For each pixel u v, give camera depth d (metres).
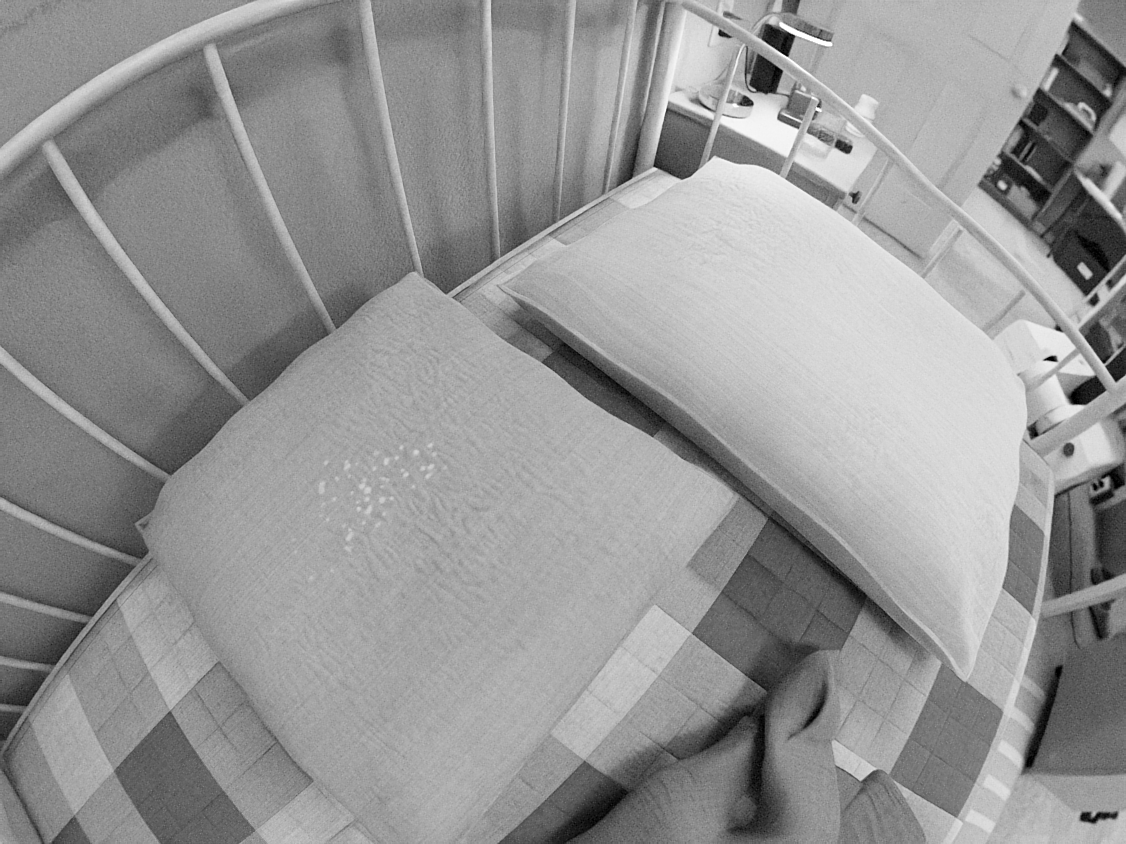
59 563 0.297
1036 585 0.368
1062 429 0.457
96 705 0.245
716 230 0.434
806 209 0.487
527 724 0.245
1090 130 1.208
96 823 0.162
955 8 0.715
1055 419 0.738
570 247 0.447
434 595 0.277
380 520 0.297
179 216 0.277
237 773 0.256
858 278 0.444
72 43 0.102
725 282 0.392
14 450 0.212
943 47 0.866
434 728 0.229
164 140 0.222
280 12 0.202
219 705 0.287
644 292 0.396
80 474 0.298
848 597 0.381
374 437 0.316
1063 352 0.834
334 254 0.457
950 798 0.246
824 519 0.346
